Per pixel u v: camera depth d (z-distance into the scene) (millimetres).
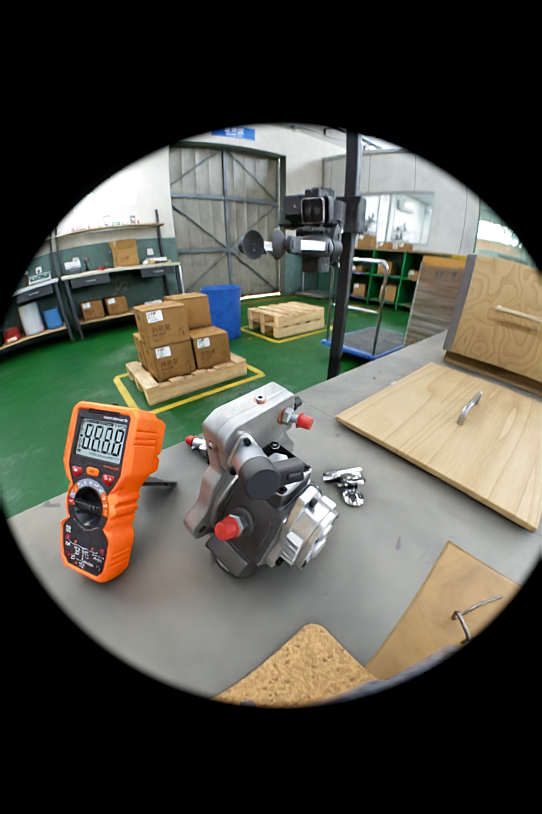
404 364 796
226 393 1868
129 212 3259
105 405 262
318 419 536
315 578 273
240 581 270
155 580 266
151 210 3436
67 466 259
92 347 2832
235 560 244
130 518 271
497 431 461
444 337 1076
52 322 2935
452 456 404
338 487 384
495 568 267
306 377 2105
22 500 1007
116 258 3108
